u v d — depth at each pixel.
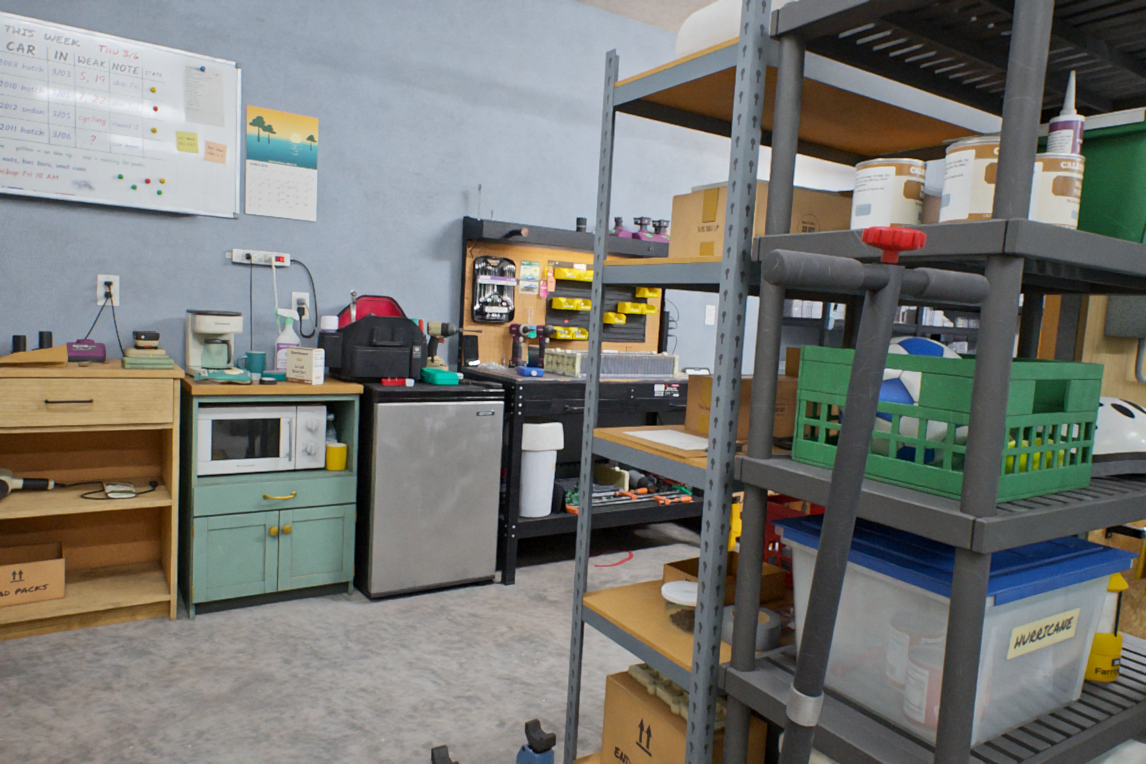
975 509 0.996
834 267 0.723
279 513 2.878
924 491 1.125
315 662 2.497
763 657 1.421
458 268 3.679
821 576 0.836
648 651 1.554
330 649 2.595
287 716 2.170
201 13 2.987
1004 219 0.958
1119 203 1.271
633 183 4.181
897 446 1.164
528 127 3.800
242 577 2.833
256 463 2.891
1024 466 1.180
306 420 2.974
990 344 0.979
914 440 1.138
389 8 3.372
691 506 3.820
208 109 3.024
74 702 2.185
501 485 3.590
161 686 2.296
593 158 4.025
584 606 1.750
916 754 1.124
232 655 2.514
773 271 0.701
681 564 1.856
